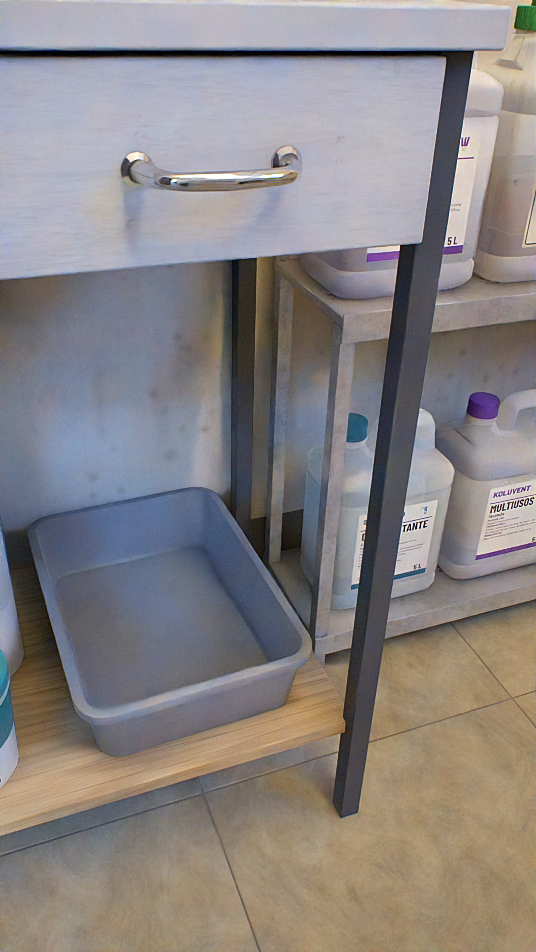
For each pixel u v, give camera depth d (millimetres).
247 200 505
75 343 984
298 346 1104
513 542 1215
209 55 458
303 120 492
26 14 406
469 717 1098
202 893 878
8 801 790
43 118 439
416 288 602
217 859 912
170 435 1104
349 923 856
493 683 1152
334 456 954
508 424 1176
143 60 442
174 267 979
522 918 866
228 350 1067
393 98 505
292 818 959
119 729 803
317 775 1012
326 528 1012
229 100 470
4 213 458
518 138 1004
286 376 1085
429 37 486
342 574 1119
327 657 1185
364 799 985
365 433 1058
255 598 981
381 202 540
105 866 901
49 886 880
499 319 931
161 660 952
